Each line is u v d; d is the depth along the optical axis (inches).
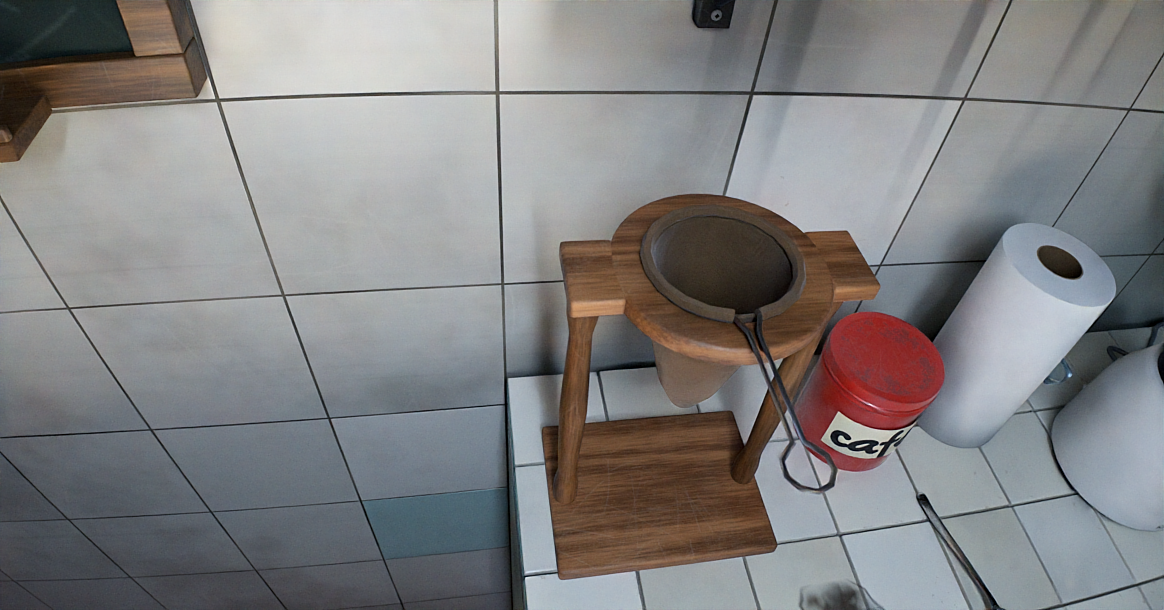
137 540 35.33
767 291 17.91
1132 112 23.84
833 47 20.15
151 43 15.42
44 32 14.93
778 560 23.98
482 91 19.42
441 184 21.58
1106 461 24.97
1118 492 24.85
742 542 23.64
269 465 31.77
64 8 14.64
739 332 15.12
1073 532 25.60
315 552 39.28
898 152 23.63
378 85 18.74
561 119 20.54
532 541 23.62
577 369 18.38
